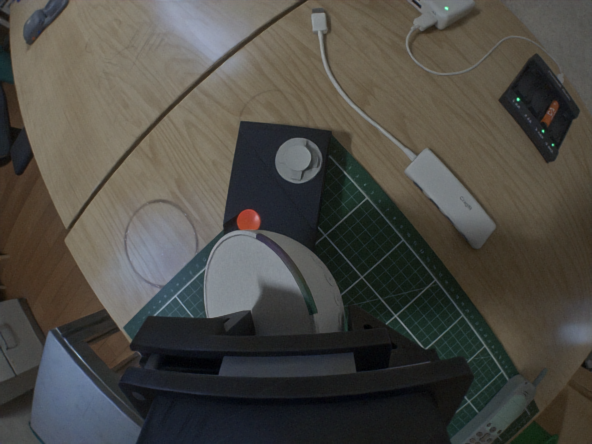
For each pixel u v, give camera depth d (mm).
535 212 239
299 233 235
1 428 629
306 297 118
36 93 323
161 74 298
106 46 309
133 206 277
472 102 247
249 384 70
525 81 236
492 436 211
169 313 268
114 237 279
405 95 254
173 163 273
